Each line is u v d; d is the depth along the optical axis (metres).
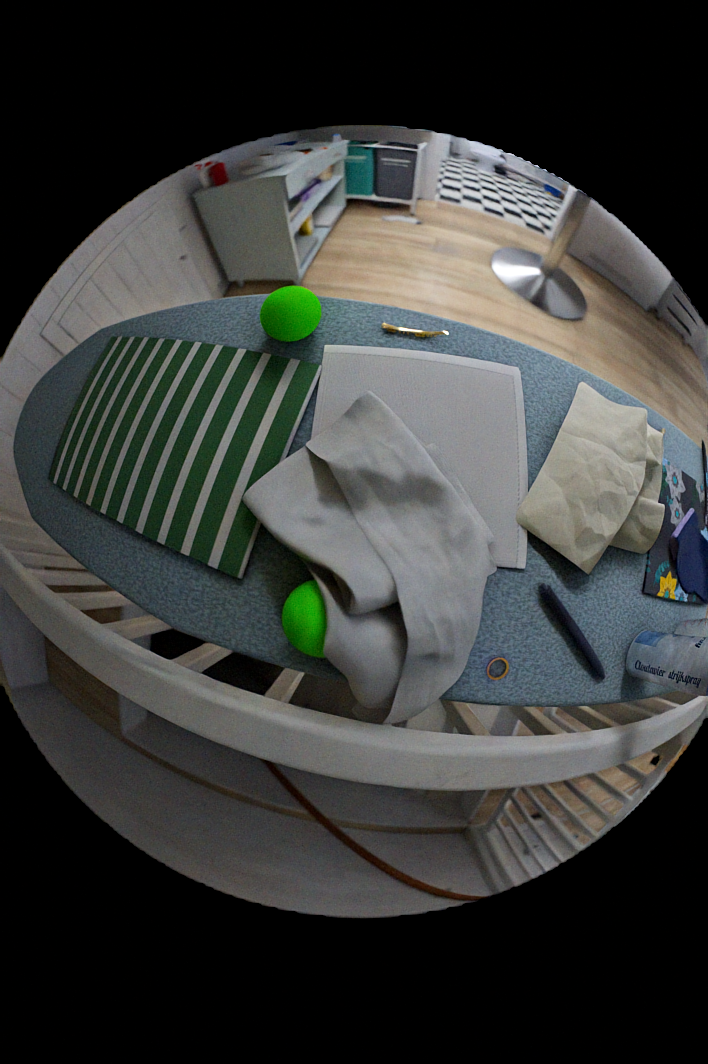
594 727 0.354
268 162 0.557
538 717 0.378
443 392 0.316
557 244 1.013
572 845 0.363
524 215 1.488
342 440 0.294
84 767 0.662
